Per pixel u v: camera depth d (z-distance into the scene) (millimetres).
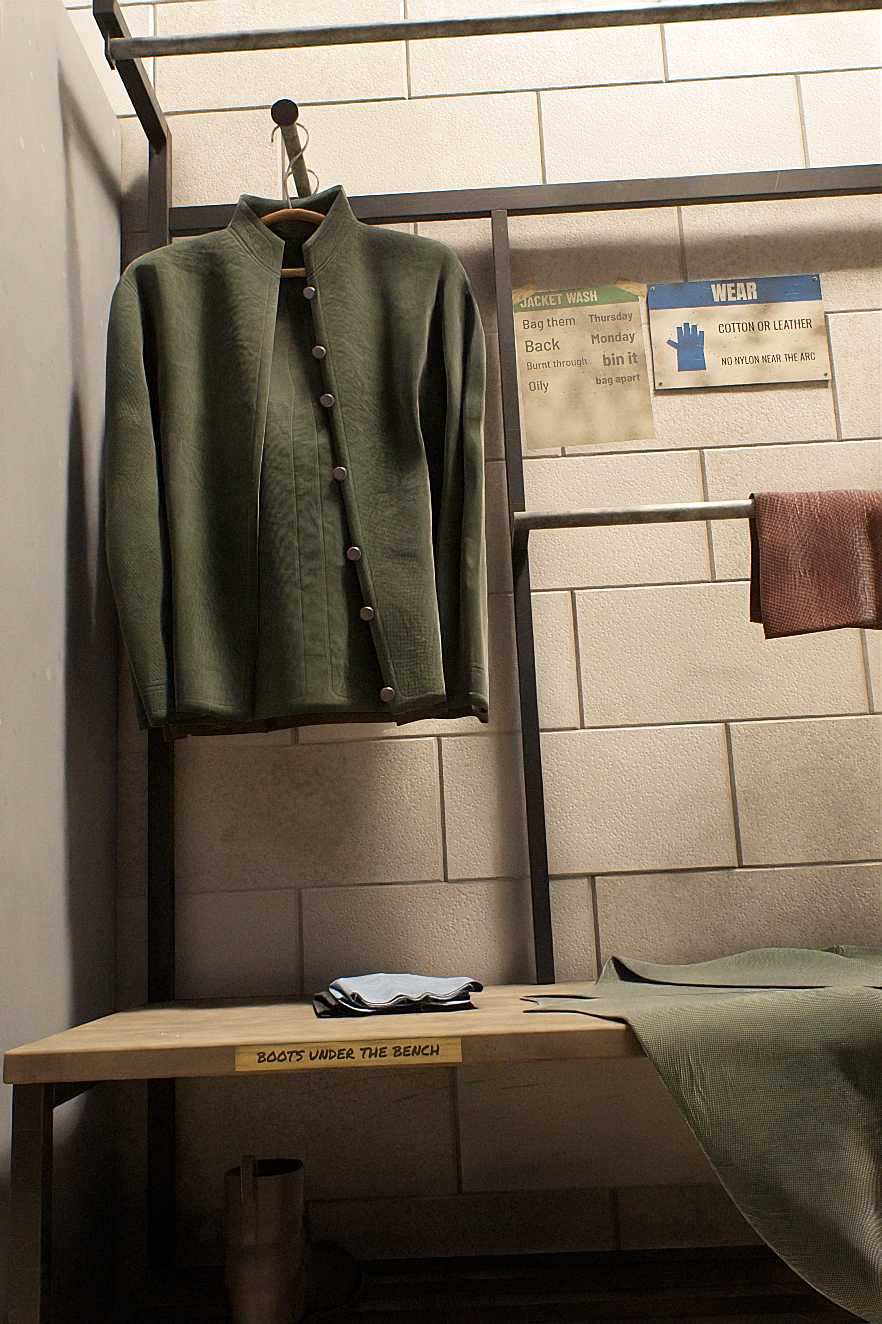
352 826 1625
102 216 1699
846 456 1700
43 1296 1067
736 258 1765
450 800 1627
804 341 1731
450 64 1843
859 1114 1037
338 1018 1240
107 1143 1510
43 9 1488
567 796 1622
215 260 1524
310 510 1452
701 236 1774
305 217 1553
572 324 1751
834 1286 1010
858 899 1583
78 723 1482
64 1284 1335
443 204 1754
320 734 1651
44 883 1337
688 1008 1075
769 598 1507
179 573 1440
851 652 1646
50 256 1467
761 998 1080
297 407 1487
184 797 1642
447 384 1484
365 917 1602
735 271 1761
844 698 1634
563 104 1824
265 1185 1158
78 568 1512
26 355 1366
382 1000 1268
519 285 1769
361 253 1529
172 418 1474
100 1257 1461
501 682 1656
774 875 1593
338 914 1604
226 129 1837
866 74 1814
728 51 1831
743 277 1759
